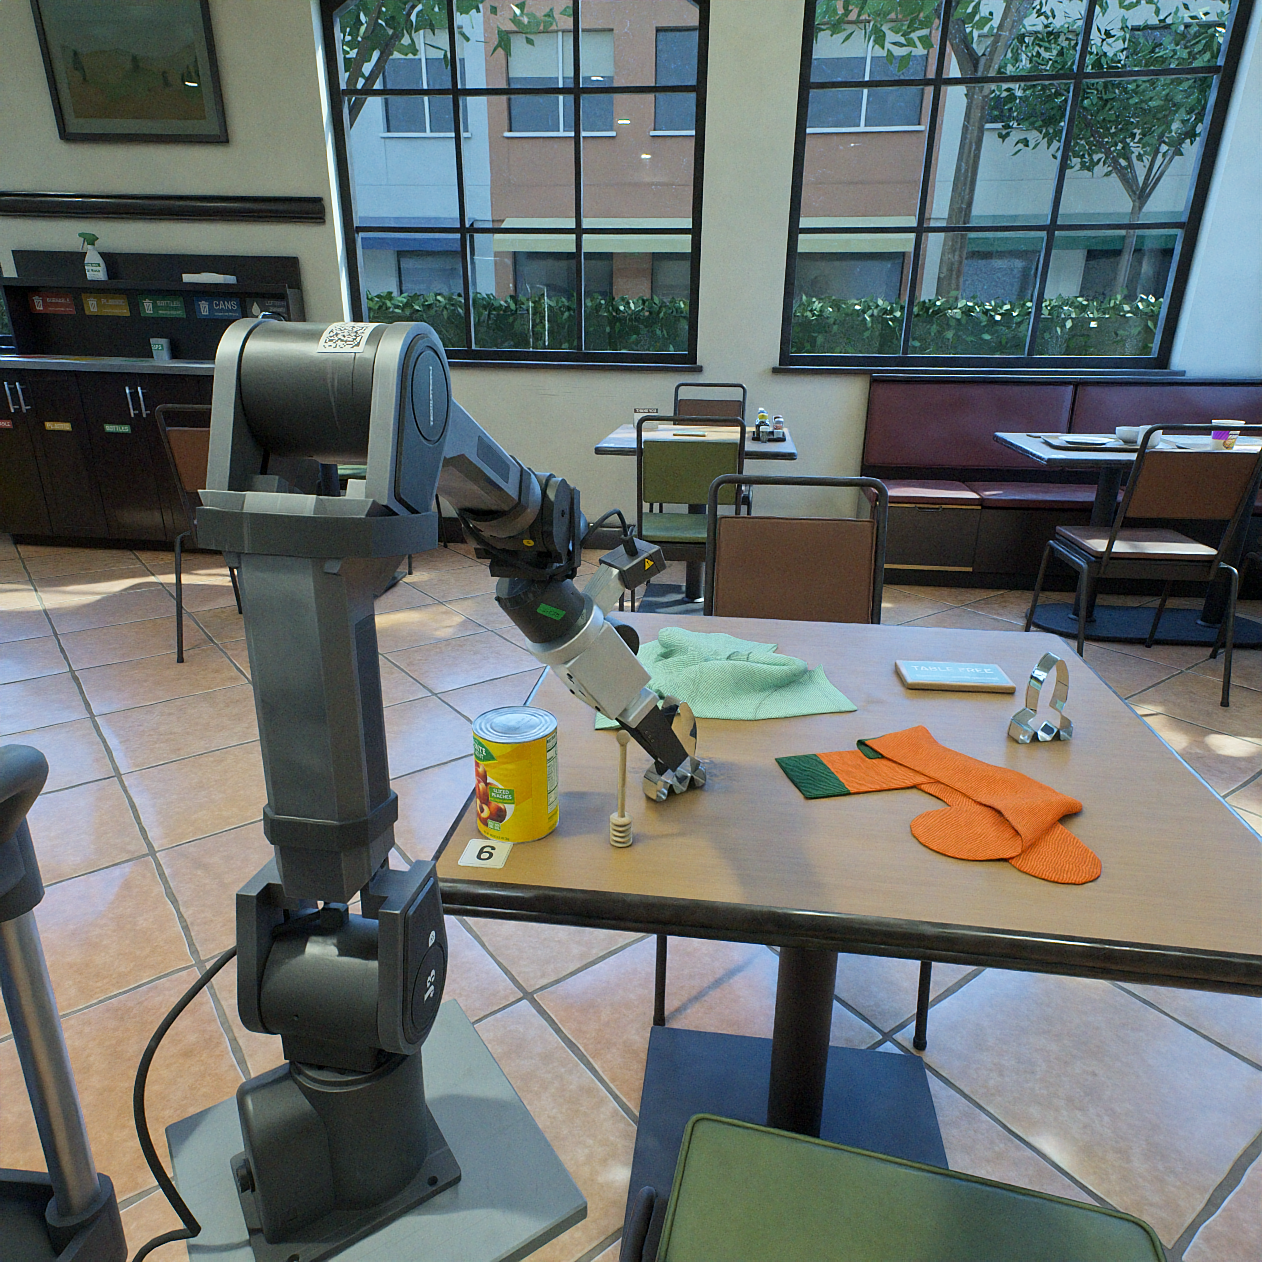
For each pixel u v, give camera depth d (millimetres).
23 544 4622
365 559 367
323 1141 438
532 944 1731
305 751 380
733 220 4102
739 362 4307
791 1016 1148
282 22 4073
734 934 706
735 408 4205
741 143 3995
